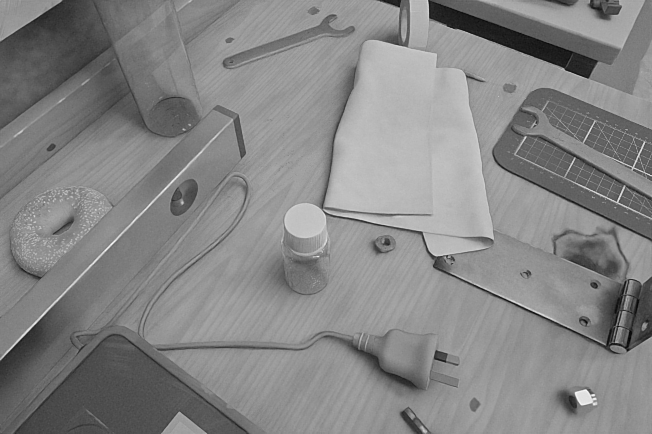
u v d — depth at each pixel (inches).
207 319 15.79
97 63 19.70
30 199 18.28
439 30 23.69
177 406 12.17
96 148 19.63
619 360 15.13
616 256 17.08
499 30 30.37
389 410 14.32
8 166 17.93
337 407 14.36
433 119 19.89
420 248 17.22
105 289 15.47
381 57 20.25
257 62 22.41
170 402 12.22
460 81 20.67
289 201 18.28
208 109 20.81
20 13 15.30
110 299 15.94
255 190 18.54
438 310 15.99
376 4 24.78
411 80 19.46
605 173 18.87
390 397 14.51
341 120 19.62
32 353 13.86
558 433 14.00
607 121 20.37
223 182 17.75
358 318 15.83
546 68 22.26
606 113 20.61
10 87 17.65
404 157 18.78
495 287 16.28
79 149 19.59
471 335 15.54
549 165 19.10
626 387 14.69
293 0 24.94
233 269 16.76
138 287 15.34
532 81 21.80
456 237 17.15
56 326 14.23
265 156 19.44
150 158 19.36
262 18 24.14
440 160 18.75
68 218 17.29
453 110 19.72
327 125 20.34
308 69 22.17
